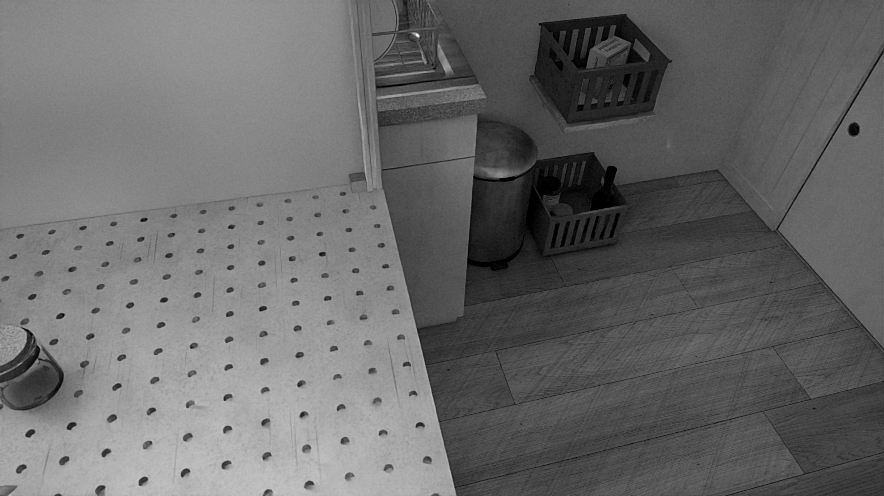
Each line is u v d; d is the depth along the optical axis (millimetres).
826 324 1995
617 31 1914
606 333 1952
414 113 1241
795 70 2070
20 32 845
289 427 823
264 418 831
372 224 1096
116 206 1089
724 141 2430
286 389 863
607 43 1794
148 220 1092
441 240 1568
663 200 2401
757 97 2264
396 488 769
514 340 1927
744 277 2129
